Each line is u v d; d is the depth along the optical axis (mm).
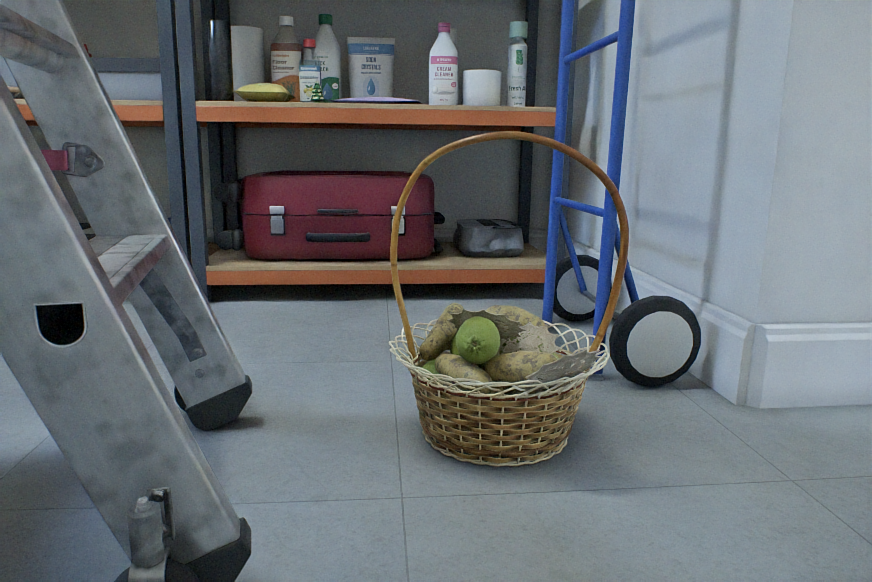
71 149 795
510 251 1825
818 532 685
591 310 1511
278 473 801
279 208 1675
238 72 1790
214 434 907
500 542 665
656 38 1350
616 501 746
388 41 1851
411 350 922
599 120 1704
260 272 1661
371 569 619
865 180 970
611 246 1089
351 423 951
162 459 519
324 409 1000
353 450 865
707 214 1151
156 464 519
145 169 2022
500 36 2036
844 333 1011
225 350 903
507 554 645
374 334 1409
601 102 1687
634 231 1480
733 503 742
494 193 2146
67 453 497
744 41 1025
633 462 840
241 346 1311
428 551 649
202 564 544
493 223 1905
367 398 1047
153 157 2017
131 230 835
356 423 951
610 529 690
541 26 2041
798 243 983
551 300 1458
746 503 742
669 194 1300
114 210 824
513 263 1747
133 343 497
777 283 994
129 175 820
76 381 488
